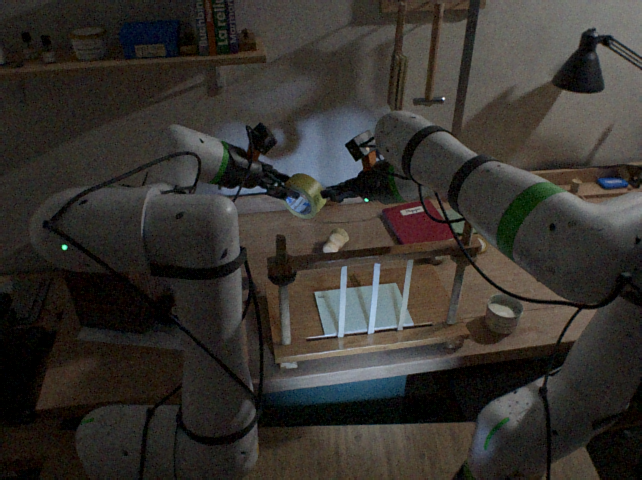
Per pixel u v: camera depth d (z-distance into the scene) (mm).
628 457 1990
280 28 1485
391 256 1134
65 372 1239
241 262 817
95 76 1481
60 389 1200
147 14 1412
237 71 1534
